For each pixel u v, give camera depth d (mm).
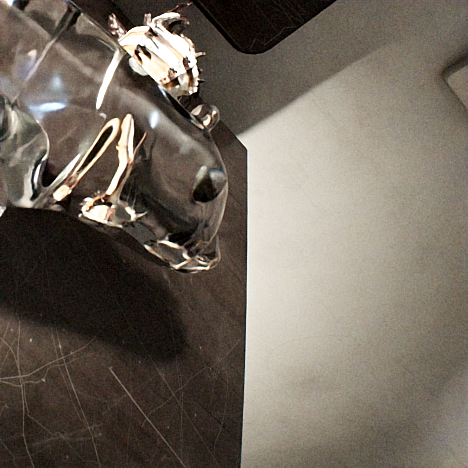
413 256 378
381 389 446
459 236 355
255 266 446
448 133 330
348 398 467
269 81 370
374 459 489
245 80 377
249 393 520
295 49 352
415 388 429
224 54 376
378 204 373
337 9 329
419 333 404
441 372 410
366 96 344
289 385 491
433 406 429
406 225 370
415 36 315
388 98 338
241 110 389
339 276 414
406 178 356
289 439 528
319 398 483
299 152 383
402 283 391
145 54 210
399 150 350
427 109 330
